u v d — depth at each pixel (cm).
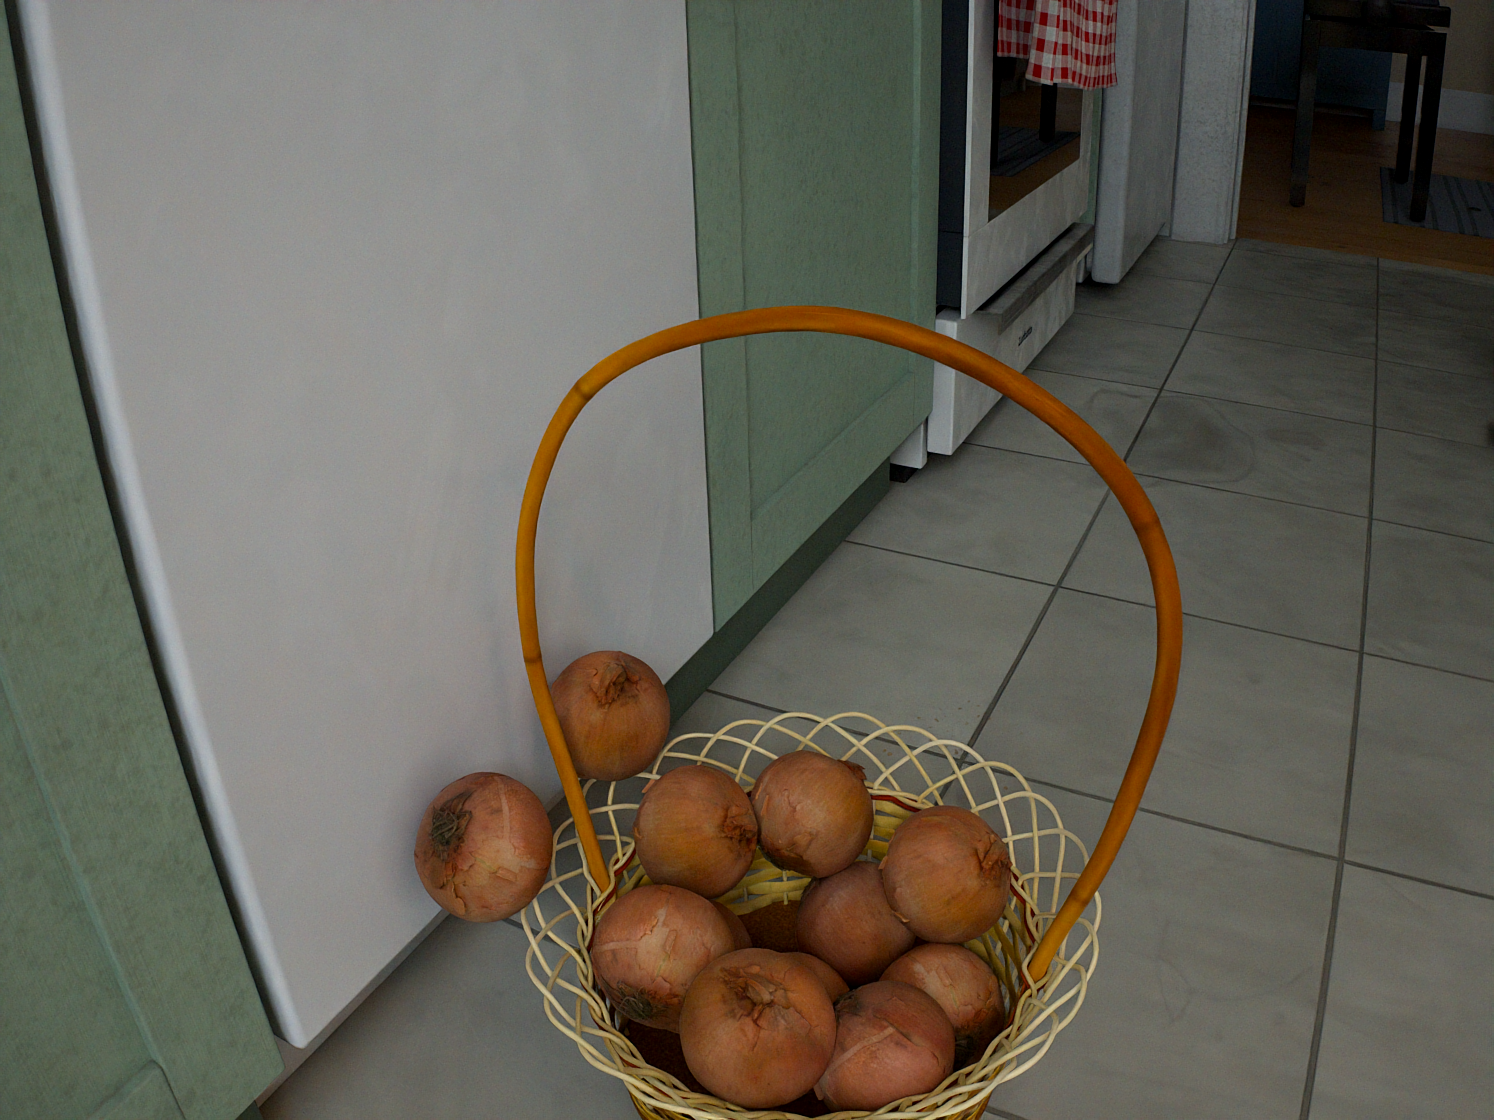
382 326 53.7
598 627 75.7
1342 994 70.4
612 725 67.5
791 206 92.2
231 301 45.7
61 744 42.3
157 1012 48.4
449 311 57.7
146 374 42.7
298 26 45.6
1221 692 100.3
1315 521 127.6
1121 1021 70.4
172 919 48.6
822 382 103.8
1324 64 387.3
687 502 83.2
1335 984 71.2
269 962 54.2
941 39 115.4
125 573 44.0
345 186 49.9
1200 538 125.0
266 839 52.6
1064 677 103.5
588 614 74.4
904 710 100.3
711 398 84.6
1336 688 99.8
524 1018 72.6
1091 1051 68.6
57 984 44.2
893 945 67.7
